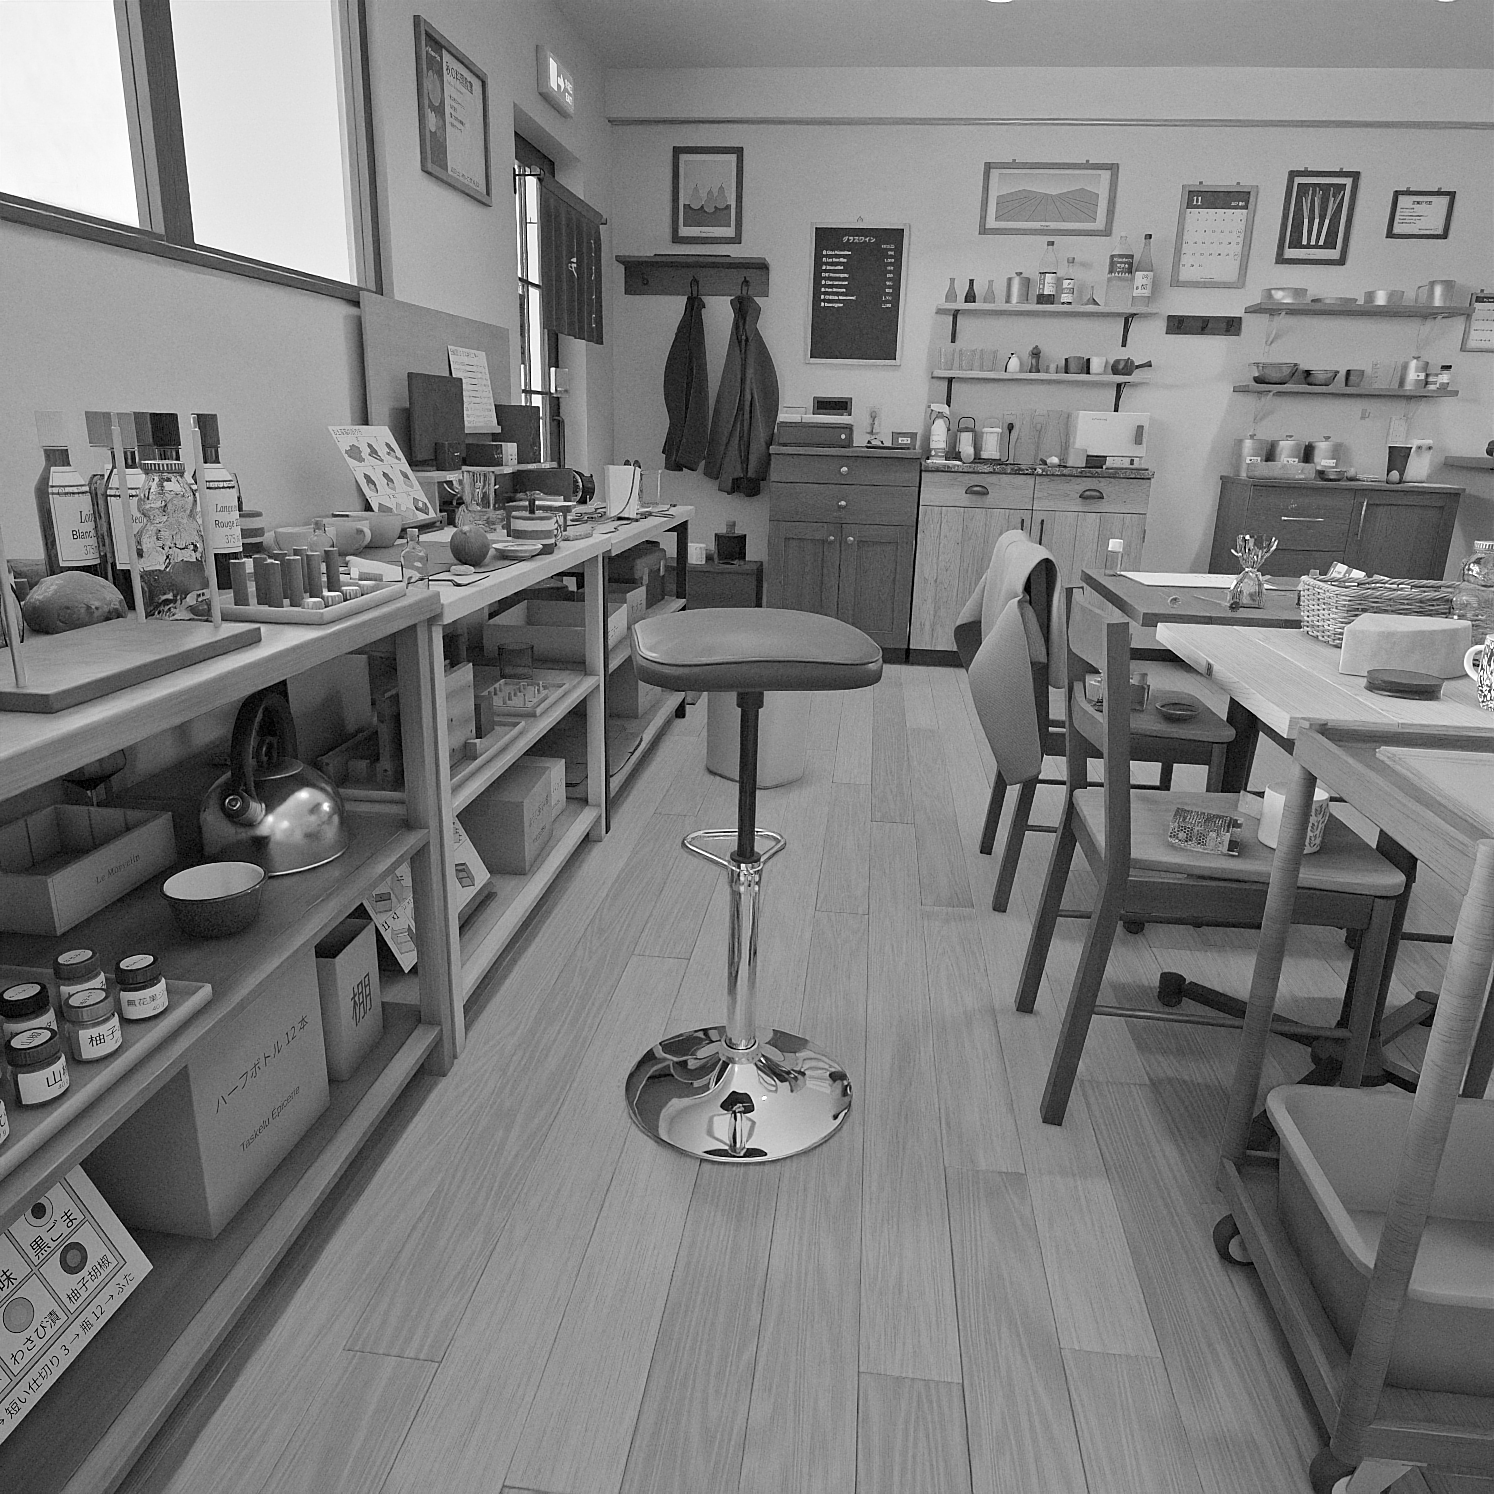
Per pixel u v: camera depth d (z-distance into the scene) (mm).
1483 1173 1312
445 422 2888
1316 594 1812
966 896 2510
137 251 1811
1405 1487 1115
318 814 1478
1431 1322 1046
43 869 1437
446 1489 1087
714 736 3282
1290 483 4478
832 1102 1701
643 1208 1485
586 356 4607
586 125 4395
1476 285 4580
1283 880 1275
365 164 2649
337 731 1891
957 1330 1299
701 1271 1378
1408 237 4540
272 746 1513
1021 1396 1212
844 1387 1217
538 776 2416
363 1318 1289
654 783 3223
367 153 2644
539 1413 1173
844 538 4760
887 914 2407
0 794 782
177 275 1918
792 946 2244
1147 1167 1598
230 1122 1287
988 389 4919
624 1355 1250
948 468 4607
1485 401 4702
